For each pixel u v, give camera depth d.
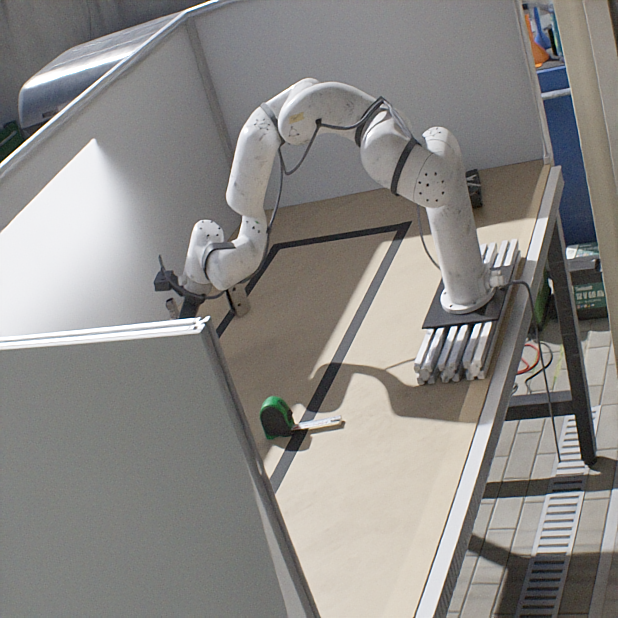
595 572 2.304
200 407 0.928
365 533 1.479
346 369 1.927
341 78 2.558
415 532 1.434
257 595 1.027
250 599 1.037
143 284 2.386
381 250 2.324
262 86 2.676
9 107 6.866
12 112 6.873
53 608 1.275
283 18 2.555
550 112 3.311
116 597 1.171
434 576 1.338
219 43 2.677
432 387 1.753
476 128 2.447
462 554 1.404
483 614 2.356
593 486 2.585
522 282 1.828
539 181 2.295
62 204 2.131
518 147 2.417
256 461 0.954
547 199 2.205
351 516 1.529
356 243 2.413
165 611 1.131
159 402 0.953
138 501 1.047
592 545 2.392
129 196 2.368
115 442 1.017
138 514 1.059
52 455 1.089
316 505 1.589
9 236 1.958
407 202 2.502
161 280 2.065
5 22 6.520
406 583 1.345
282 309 2.265
